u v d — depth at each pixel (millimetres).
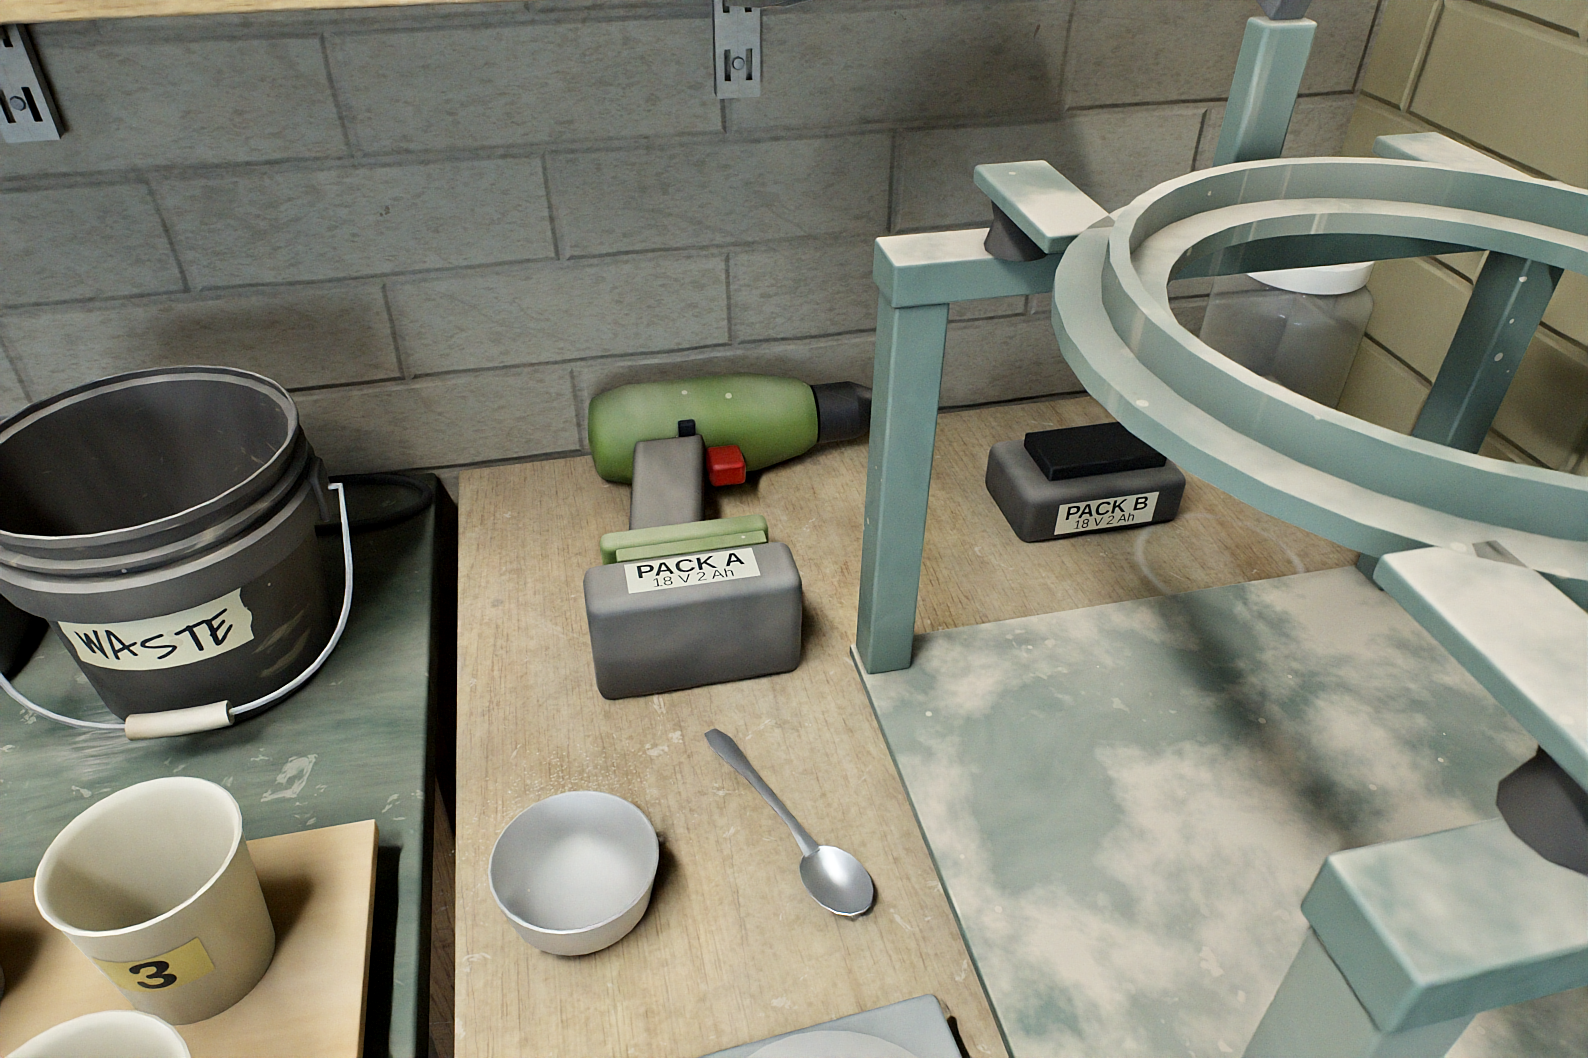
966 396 855
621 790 560
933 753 553
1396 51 735
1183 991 453
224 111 617
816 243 748
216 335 692
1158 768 547
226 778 564
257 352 705
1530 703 216
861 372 819
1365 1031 221
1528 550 252
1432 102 712
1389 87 745
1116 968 461
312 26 601
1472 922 211
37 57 581
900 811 552
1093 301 352
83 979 448
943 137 723
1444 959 204
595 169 684
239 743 582
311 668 570
